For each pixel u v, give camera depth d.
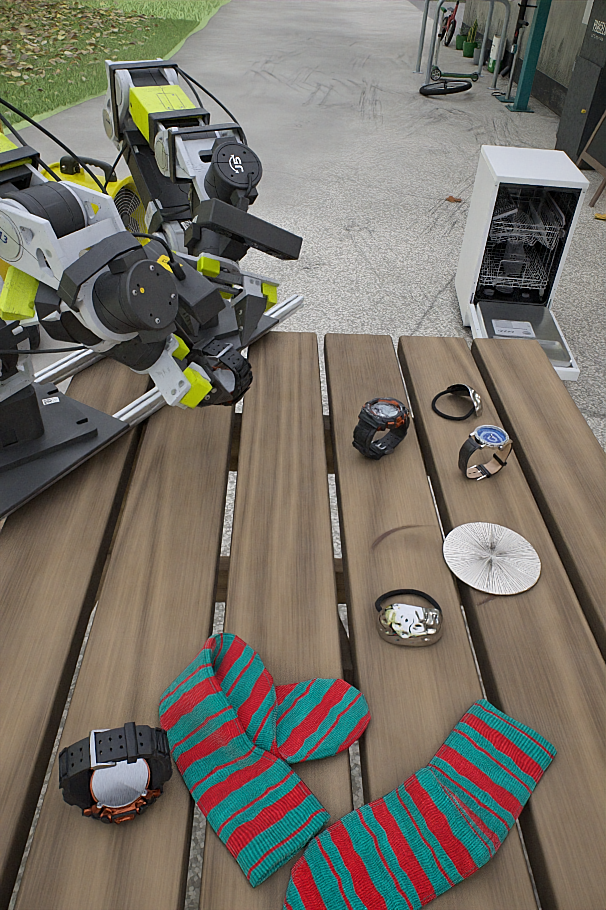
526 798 0.507
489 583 0.674
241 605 0.641
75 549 0.687
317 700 0.557
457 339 1.083
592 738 0.552
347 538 0.719
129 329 0.559
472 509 0.765
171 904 0.444
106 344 0.605
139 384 0.933
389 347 1.051
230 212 0.708
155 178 0.909
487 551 0.708
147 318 0.542
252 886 0.451
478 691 0.581
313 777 0.515
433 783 0.480
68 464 0.750
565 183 2.302
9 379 0.744
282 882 0.458
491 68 7.768
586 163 4.666
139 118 0.845
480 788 0.507
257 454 0.824
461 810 0.476
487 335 2.348
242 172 0.729
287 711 0.545
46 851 0.466
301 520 0.737
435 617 0.613
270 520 0.734
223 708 0.507
